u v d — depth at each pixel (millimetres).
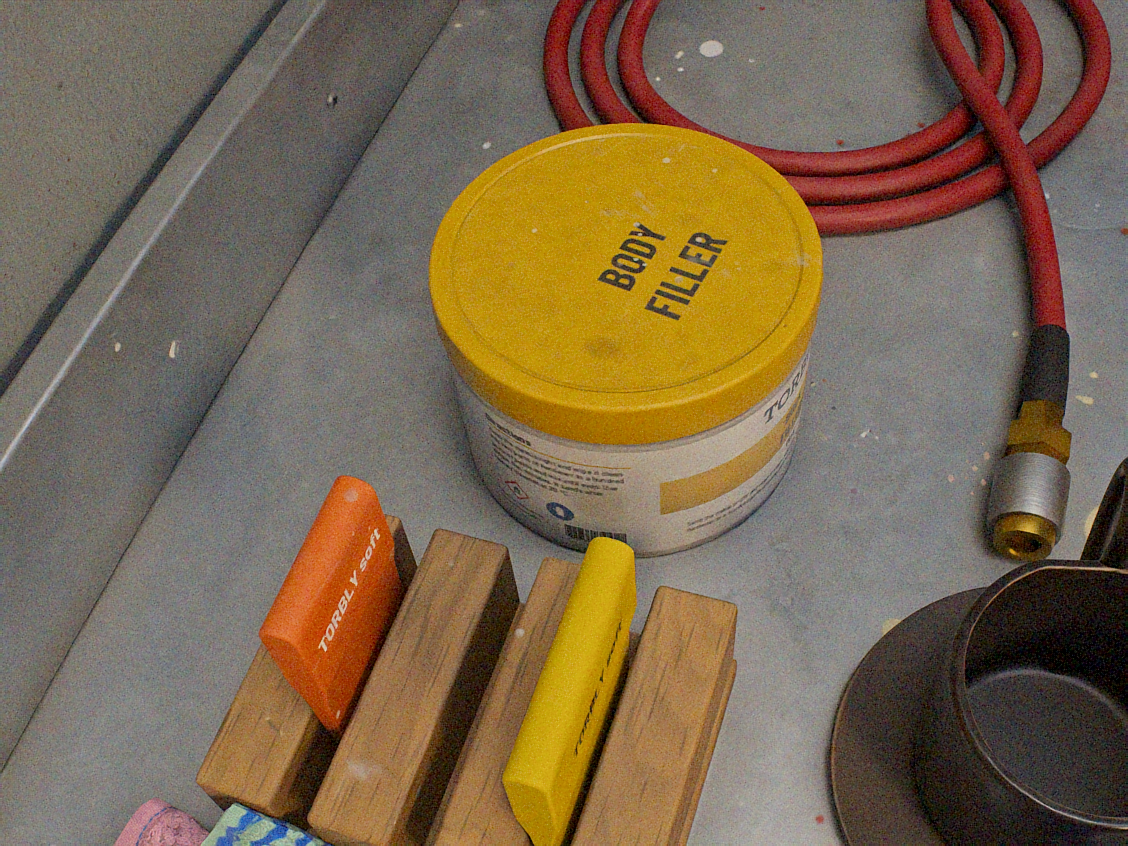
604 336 376
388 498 455
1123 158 532
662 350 371
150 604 436
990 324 483
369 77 551
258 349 502
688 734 343
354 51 531
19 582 390
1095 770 367
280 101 482
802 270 386
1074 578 341
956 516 434
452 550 383
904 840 365
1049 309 463
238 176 465
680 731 344
